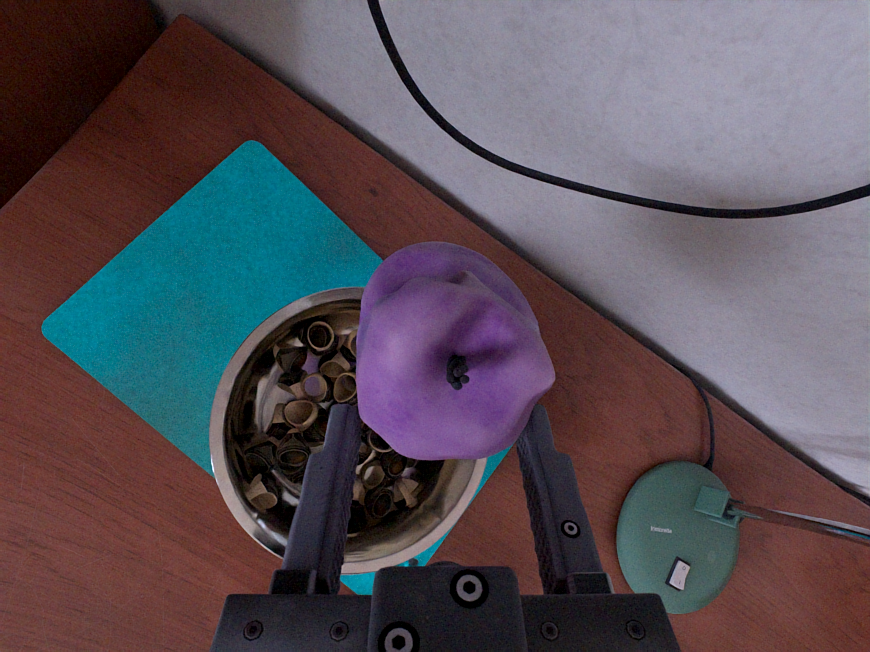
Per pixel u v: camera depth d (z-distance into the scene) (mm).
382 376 156
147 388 404
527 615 122
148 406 403
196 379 415
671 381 555
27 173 456
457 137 288
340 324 438
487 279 228
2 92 395
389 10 344
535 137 379
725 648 540
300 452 375
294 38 426
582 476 512
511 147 404
